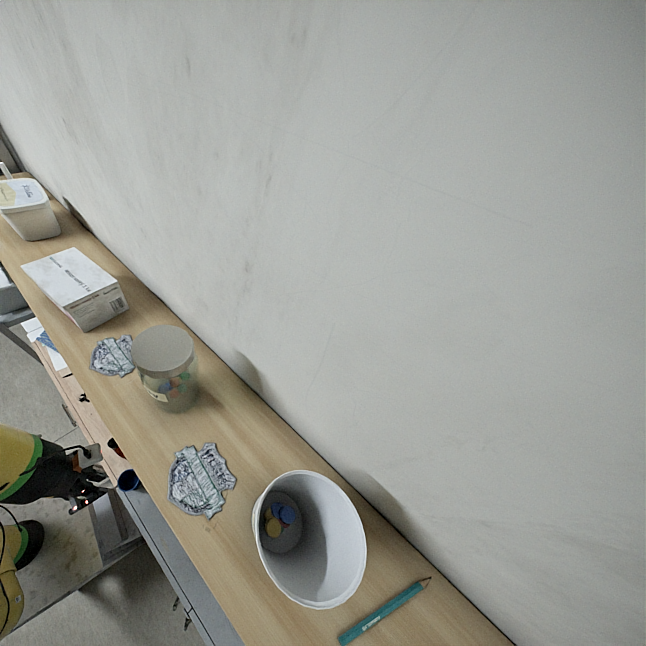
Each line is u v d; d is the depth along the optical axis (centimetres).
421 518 23.1
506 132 7.9
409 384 15.9
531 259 9.0
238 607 22.6
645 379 8.6
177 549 72.7
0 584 55.9
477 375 12.6
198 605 66.1
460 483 17.3
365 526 27.4
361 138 10.7
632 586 12.7
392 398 17.6
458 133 8.6
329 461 31.0
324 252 15.1
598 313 8.6
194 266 28.8
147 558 131.2
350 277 14.8
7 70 38.9
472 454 15.3
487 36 7.2
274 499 27.9
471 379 12.9
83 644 111.5
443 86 8.3
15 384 181.8
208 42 13.3
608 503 11.4
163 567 70.1
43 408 173.3
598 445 10.5
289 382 27.4
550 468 12.4
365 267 13.8
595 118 6.7
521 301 9.8
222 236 21.8
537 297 9.4
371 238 12.7
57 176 52.1
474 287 10.7
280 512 25.8
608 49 6.1
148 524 75.5
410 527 25.4
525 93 7.3
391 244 12.2
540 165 7.8
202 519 26.3
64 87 28.1
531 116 7.4
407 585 24.7
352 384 19.9
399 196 10.9
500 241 9.3
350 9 8.9
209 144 17.1
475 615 23.9
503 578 19.4
